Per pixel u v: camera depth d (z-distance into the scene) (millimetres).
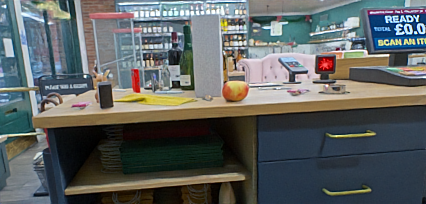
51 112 858
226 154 1180
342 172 970
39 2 4415
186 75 1277
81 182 961
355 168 972
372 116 940
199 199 1166
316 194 976
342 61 1551
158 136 1184
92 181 965
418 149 996
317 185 969
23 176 2548
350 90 1079
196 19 993
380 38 1314
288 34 11748
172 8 6504
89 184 943
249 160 985
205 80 1034
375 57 1568
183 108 842
